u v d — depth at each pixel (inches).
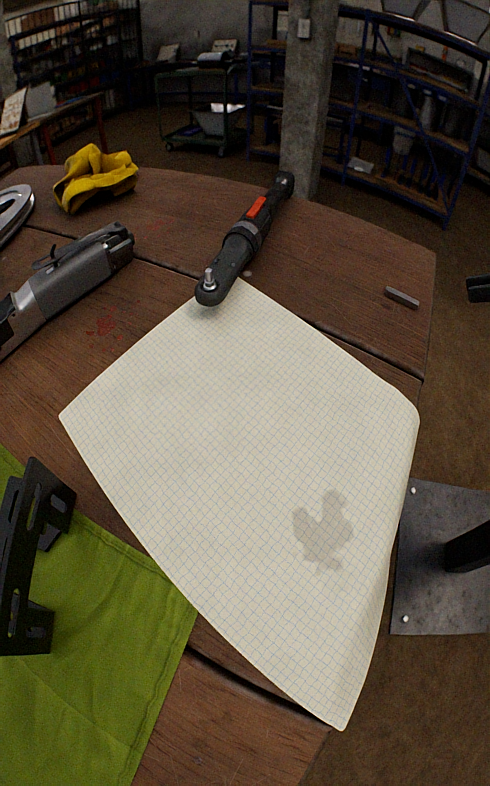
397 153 123.49
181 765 4.45
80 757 4.07
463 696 26.28
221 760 4.61
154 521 7.54
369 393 9.68
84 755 4.13
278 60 113.66
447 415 48.93
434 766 21.24
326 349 10.51
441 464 44.36
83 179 14.81
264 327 10.91
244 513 7.78
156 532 7.40
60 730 4.35
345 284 12.41
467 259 76.01
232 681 5.79
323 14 41.90
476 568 32.67
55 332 10.76
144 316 11.15
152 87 169.74
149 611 6.39
